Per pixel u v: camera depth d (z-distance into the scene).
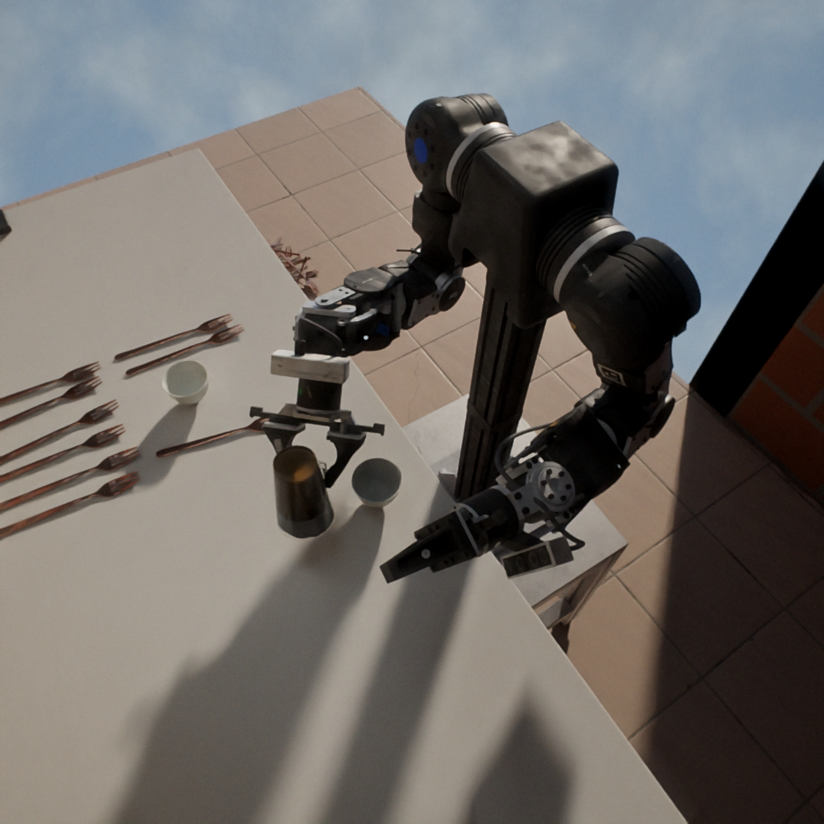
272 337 1.111
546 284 0.679
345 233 2.435
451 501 0.943
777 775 1.455
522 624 0.846
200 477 0.959
